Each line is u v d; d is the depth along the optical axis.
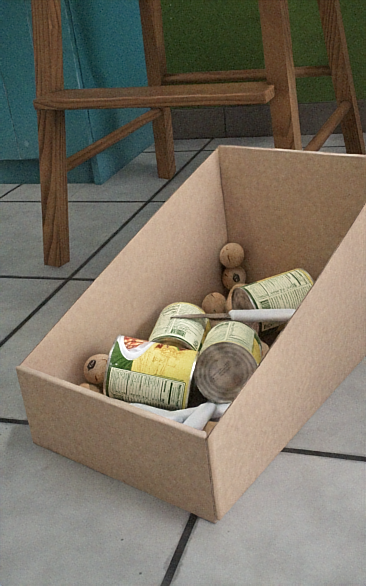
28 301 1.239
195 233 1.080
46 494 0.793
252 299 0.997
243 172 1.080
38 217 1.632
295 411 0.822
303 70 1.517
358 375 0.929
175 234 1.043
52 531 0.742
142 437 0.737
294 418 0.823
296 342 0.789
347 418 0.852
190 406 0.904
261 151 1.047
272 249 1.105
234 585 0.656
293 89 1.113
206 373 0.855
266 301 1.000
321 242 1.047
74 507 0.770
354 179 0.976
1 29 1.689
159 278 1.027
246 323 1.035
